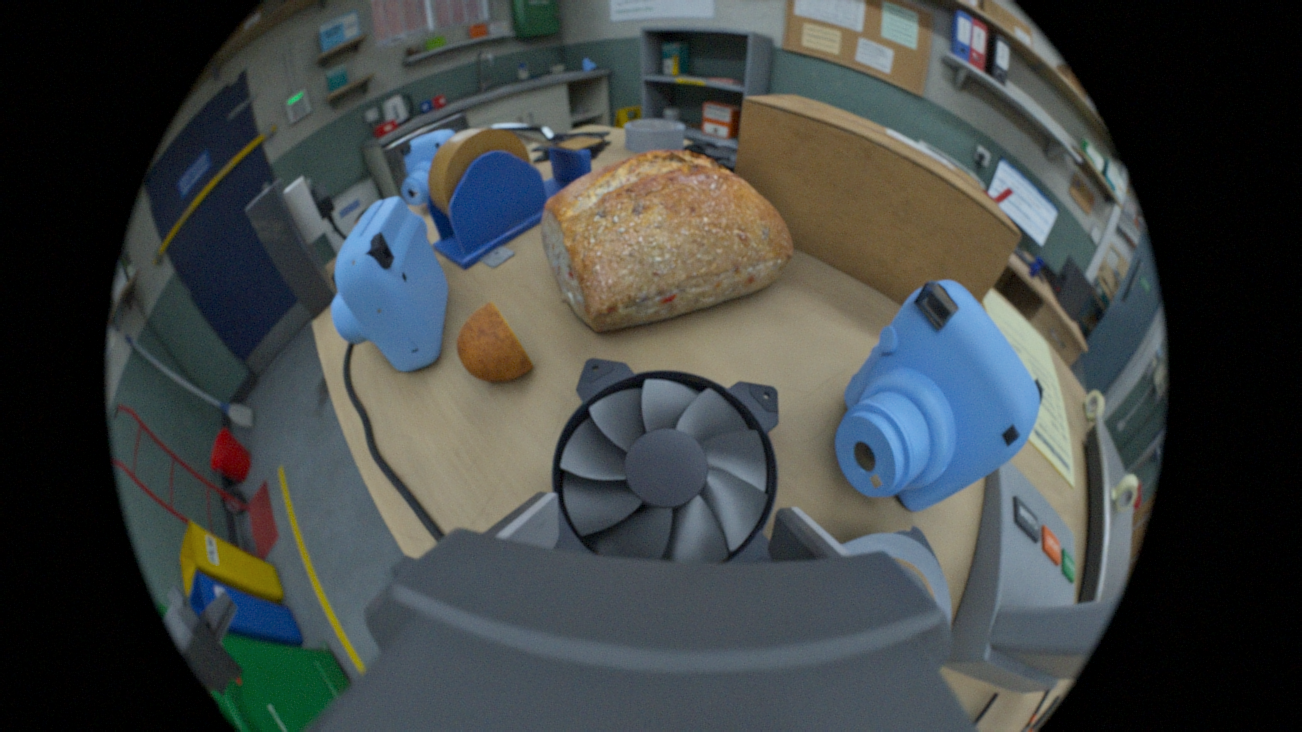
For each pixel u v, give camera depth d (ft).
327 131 3.371
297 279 0.813
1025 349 0.795
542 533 0.342
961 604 0.366
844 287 0.949
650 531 0.507
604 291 0.682
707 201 0.663
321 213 0.852
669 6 4.110
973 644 0.245
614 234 0.661
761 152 0.878
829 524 0.546
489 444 0.664
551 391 0.739
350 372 0.790
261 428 3.675
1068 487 0.407
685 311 0.799
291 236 0.704
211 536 1.184
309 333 5.118
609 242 0.664
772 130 0.797
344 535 2.870
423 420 0.697
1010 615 0.197
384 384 0.760
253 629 1.007
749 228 0.705
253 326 3.887
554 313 0.883
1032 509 0.383
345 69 2.501
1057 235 1.924
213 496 2.039
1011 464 0.492
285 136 2.532
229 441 2.686
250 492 2.887
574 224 0.712
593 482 0.579
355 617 2.276
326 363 0.818
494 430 0.684
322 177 3.943
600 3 4.630
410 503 0.559
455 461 0.640
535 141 1.077
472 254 1.019
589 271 0.678
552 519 0.377
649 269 0.672
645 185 0.658
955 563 0.437
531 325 0.860
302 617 2.010
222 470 2.409
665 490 0.533
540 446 0.663
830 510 0.562
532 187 1.076
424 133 4.191
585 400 0.629
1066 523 0.336
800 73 4.052
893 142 0.669
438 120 4.409
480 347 0.625
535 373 0.769
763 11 3.309
